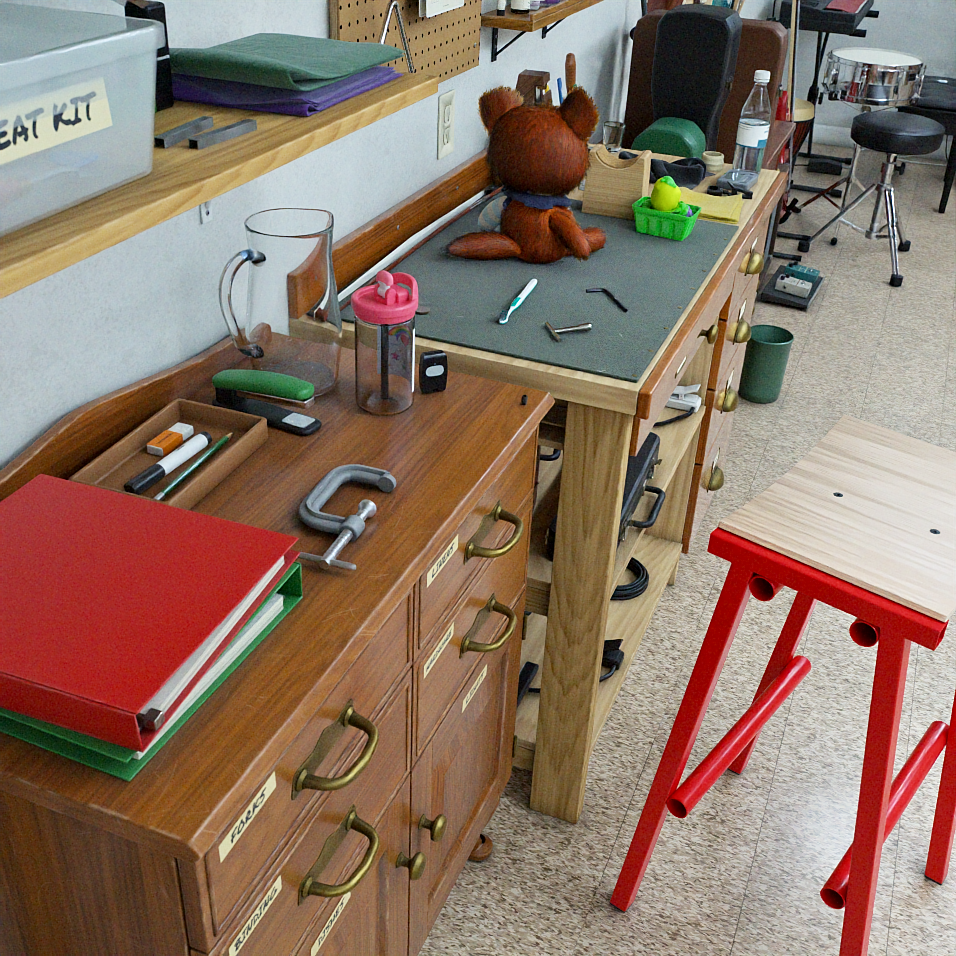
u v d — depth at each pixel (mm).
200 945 912
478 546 1324
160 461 1242
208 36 1342
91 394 1293
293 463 1294
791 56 4266
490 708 1605
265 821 959
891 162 4325
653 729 2186
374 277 1814
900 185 5509
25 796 878
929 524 1465
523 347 1608
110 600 962
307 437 1347
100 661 894
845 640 2448
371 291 1379
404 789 1307
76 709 866
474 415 1414
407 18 1768
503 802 2010
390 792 1261
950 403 3469
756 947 1777
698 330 1771
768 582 1431
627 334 1663
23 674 877
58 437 1204
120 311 1307
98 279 1258
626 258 1942
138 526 1060
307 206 1657
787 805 2034
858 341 3847
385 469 1291
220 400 1393
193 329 1455
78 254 818
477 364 1591
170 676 883
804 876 1900
